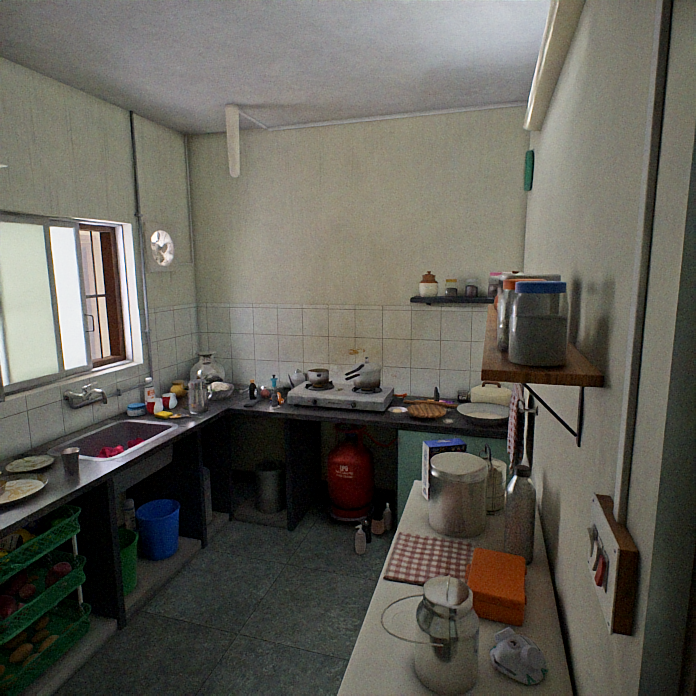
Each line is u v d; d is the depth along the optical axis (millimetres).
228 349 3707
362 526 3190
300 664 2085
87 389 2743
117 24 1922
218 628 2298
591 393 905
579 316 1057
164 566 2684
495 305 1727
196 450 2852
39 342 2532
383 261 3255
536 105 1886
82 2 1762
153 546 2715
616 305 749
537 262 2094
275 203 3416
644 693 578
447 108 2977
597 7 989
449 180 3052
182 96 2732
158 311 3305
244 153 3426
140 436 2827
